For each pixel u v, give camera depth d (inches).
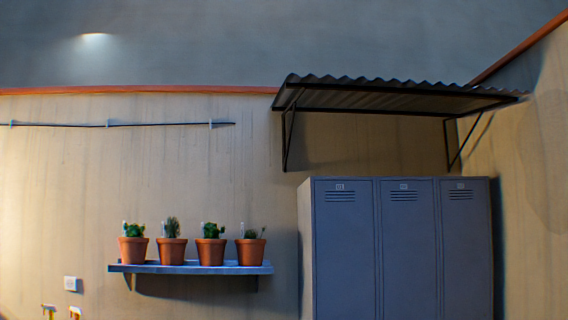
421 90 81.17
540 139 77.20
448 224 89.20
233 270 90.59
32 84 115.70
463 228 89.41
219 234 101.28
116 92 105.40
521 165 84.11
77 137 101.98
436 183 90.77
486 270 88.07
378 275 85.39
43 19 120.15
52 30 119.74
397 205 88.79
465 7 137.69
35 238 95.69
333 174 107.23
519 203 84.41
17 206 96.63
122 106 104.85
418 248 87.42
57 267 95.02
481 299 86.61
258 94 109.31
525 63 81.55
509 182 88.55
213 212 102.17
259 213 103.32
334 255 85.29
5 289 91.95
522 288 80.68
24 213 96.54
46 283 93.83
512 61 86.38
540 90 76.94
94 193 99.78
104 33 121.29
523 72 82.51
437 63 131.32
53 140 101.09
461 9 137.25
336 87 79.24
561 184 70.40
